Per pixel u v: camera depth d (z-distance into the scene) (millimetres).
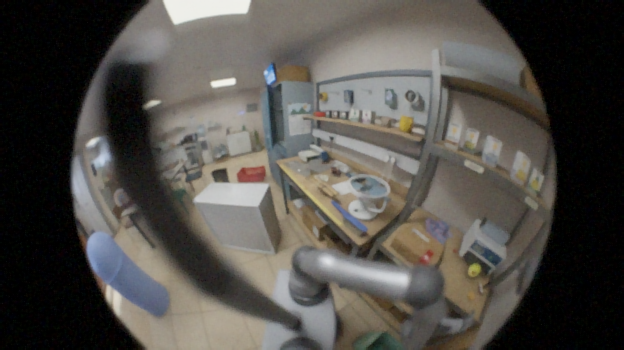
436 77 335
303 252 413
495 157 240
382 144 1027
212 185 1295
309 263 354
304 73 1424
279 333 280
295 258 406
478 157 353
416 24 370
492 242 249
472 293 193
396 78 694
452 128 399
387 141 978
